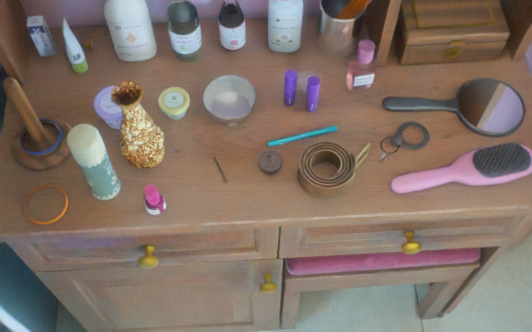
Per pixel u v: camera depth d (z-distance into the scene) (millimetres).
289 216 980
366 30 1156
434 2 1089
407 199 991
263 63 1123
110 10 1021
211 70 1117
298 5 1040
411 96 1084
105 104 1030
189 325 1518
